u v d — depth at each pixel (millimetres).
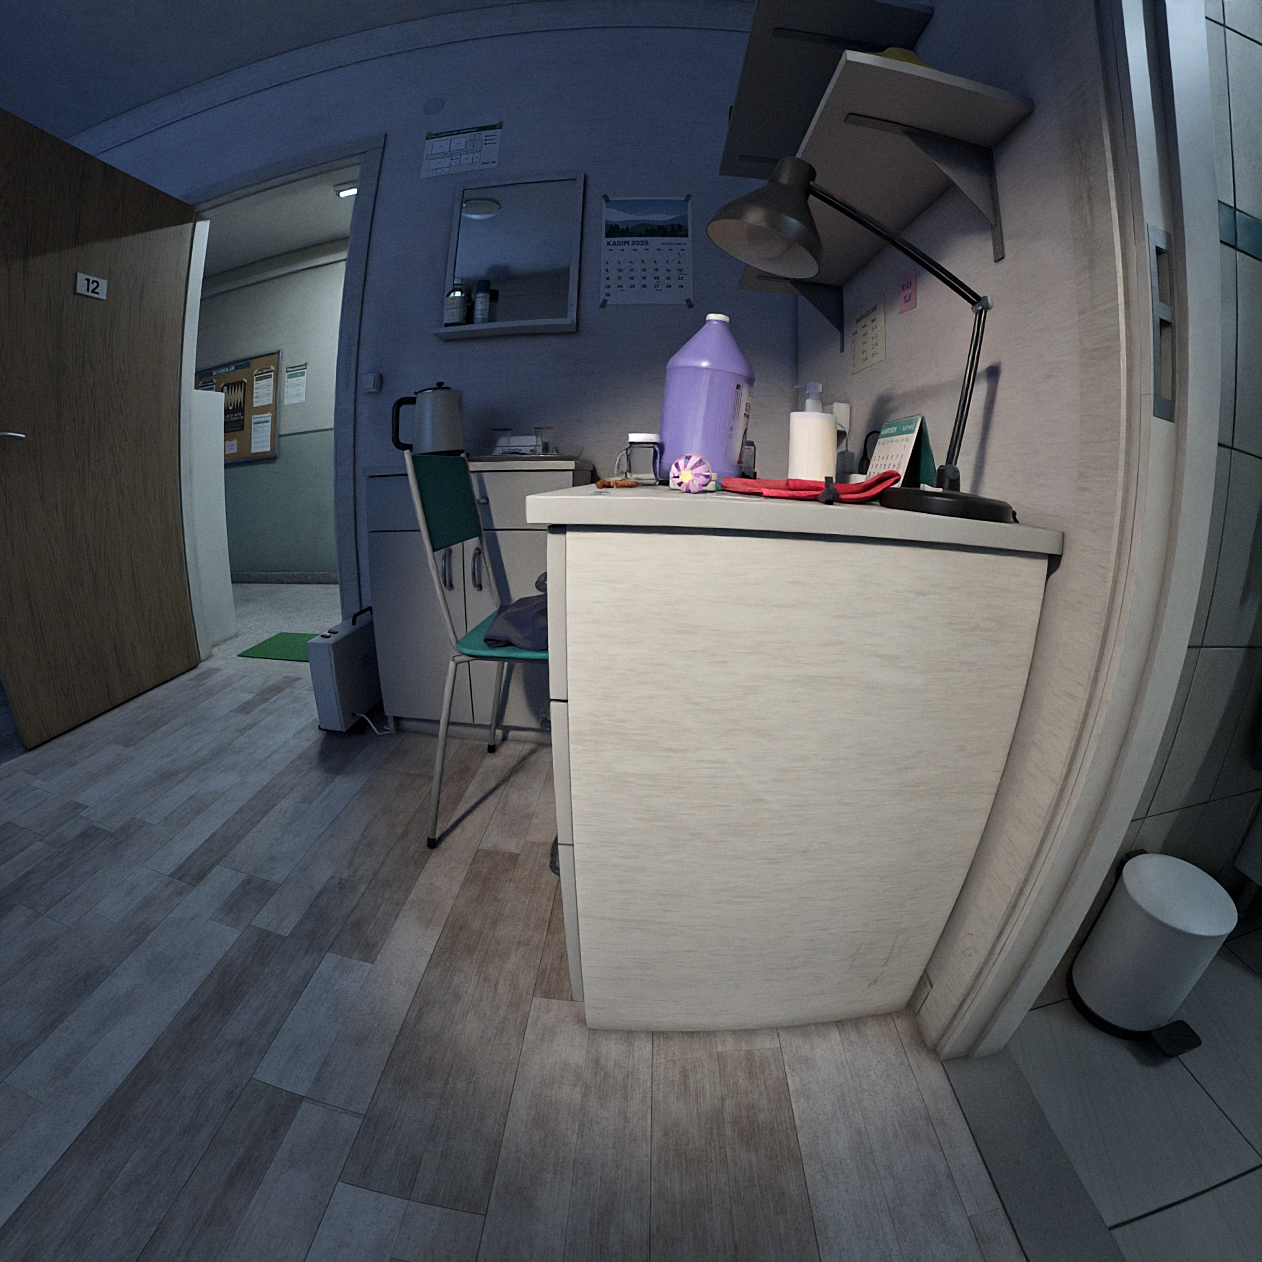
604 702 529
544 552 1407
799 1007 650
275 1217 307
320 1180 360
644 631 511
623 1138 483
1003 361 567
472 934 841
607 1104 534
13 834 730
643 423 1706
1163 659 380
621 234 1541
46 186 842
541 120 1415
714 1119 511
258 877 865
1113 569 398
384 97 1360
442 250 1551
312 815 1112
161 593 1701
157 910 692
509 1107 515
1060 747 461
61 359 1066
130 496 1484
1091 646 426
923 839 569
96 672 1354
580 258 1566
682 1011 650
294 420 3432
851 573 494
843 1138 462
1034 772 502
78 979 495
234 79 1243
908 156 543
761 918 598
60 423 1115
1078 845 446
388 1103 485
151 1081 402
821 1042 625
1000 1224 315
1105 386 379
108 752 1162
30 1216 223
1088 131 306
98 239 1071
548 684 1495
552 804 1284
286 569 3716
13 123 694
